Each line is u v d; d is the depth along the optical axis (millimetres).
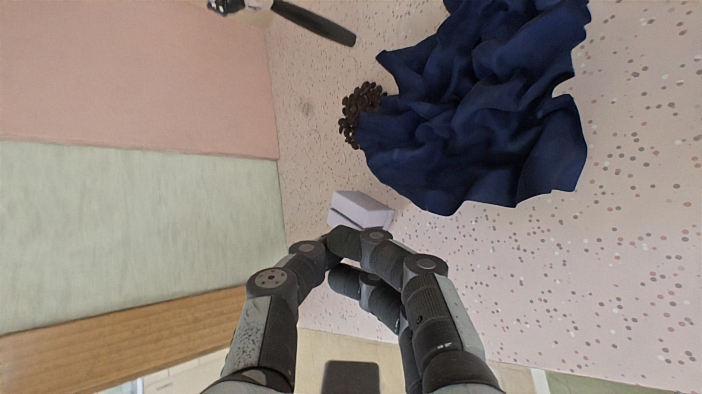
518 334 191
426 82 228
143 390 2114
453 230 225
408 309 134
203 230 354
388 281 167
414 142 242
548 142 158
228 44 418
